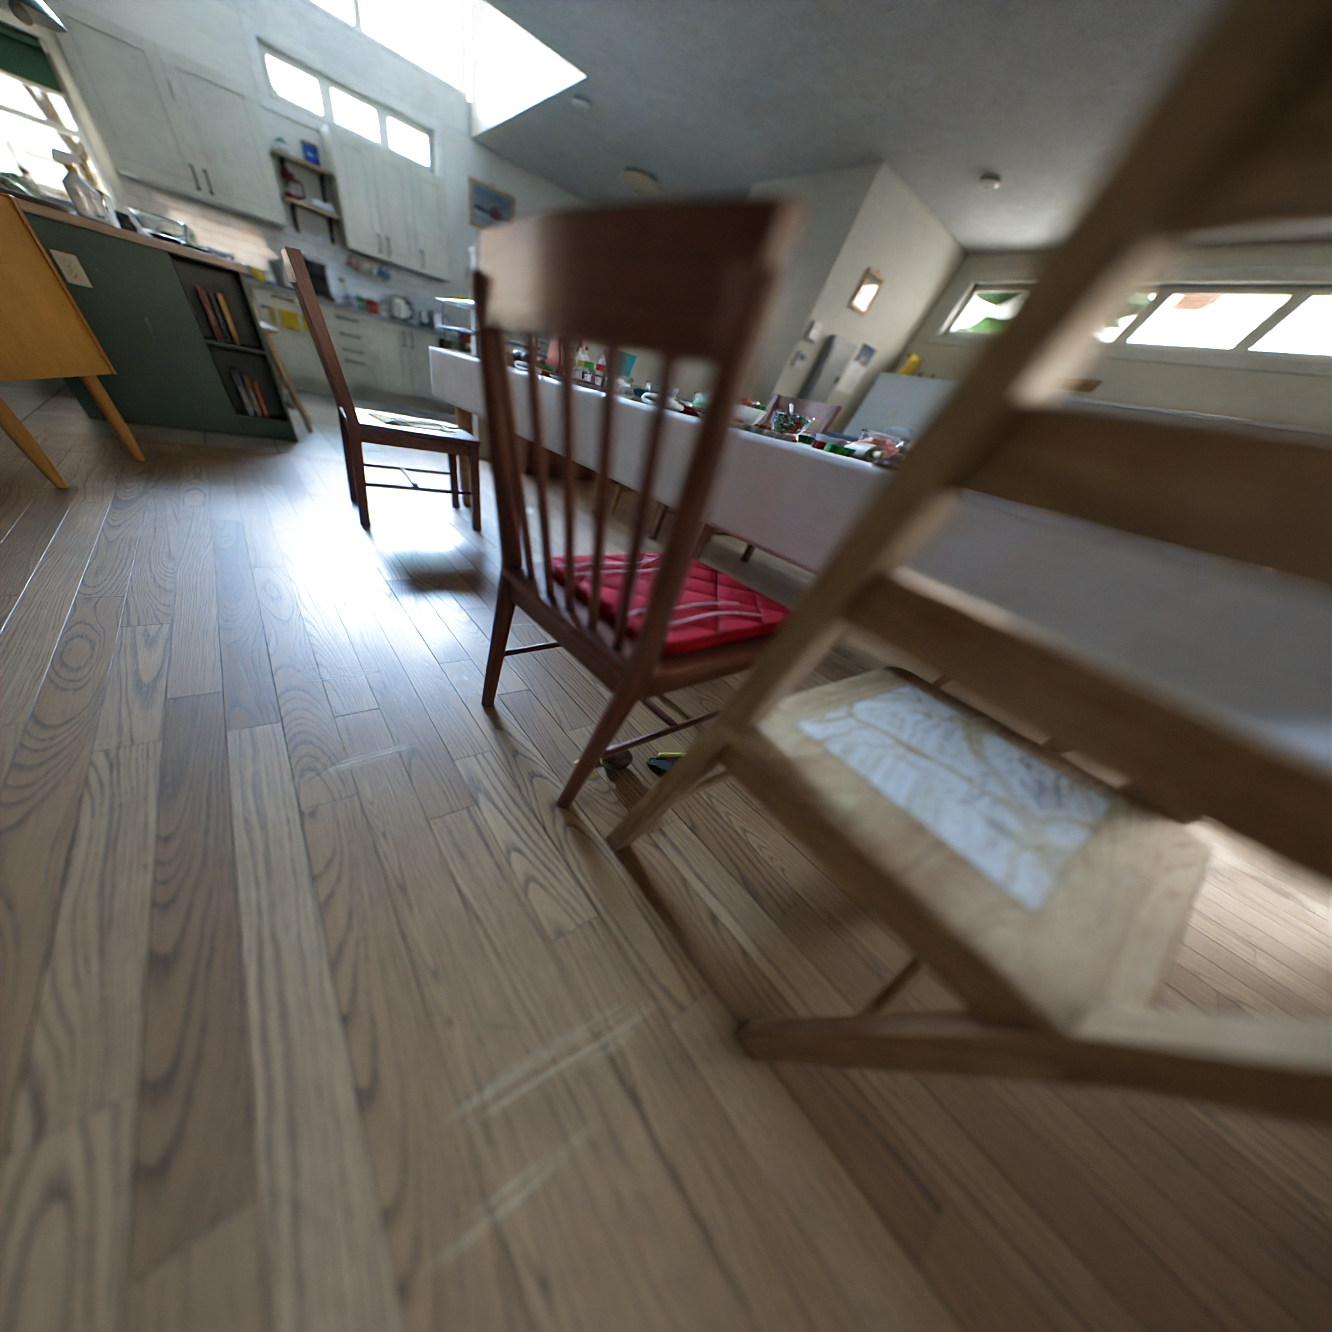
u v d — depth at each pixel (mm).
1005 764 502
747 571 2279
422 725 870
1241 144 126
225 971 491
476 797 756
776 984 605
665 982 578
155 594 1038
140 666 840
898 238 3081
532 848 698
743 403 255
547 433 1197
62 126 2854
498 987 534
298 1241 359
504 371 420
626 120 2896
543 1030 508
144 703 770
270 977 495
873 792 410
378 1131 417
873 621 278
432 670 1023
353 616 1141
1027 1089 564
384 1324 337
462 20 3228
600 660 553
